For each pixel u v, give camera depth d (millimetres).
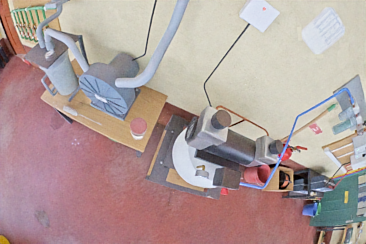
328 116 555
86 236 668
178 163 688
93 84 496
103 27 526
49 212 607
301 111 633
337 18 166
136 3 404
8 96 714
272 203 1384
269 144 519
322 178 1026
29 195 561
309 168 1333
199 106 919
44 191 670
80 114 657
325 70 367
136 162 1120
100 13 451
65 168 854
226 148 529
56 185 754
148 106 830
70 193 787
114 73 497
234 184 495
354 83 290
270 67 502
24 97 848
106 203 881
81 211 761
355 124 411
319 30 257
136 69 677
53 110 984
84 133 1044
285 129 831
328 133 668
